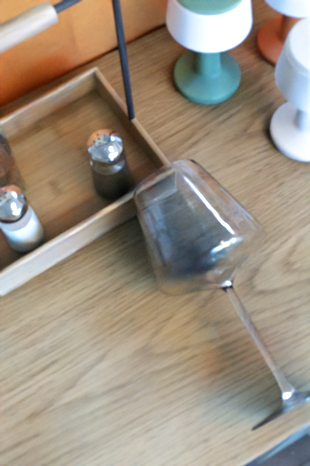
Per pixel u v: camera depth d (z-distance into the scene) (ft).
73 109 2.422
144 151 2.321
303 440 4.787
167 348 2.098
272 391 2.033
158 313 2.142
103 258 2.220
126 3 2.384
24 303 2.171
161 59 2.516
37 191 2.301
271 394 2.030
